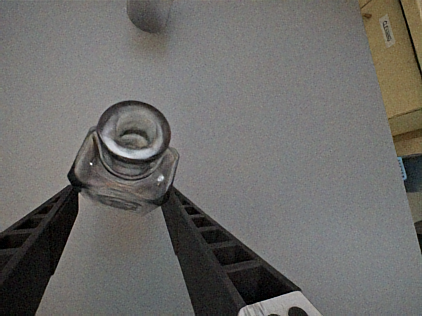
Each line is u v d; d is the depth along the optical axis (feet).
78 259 0.659
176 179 0.835
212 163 0.914
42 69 0.715
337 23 1.548
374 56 2.048
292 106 1.187
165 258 0.764
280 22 1.281
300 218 1.059
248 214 0.940
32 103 0.686
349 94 1.441
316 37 1.406
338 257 1.116
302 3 1.413
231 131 0.985
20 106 0.671
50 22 0.753
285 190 1.053
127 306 0.689
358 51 1.597
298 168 1.117
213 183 0.898
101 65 0.798
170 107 0.882
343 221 1.183
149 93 0.855
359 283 1.144
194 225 0.279
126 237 0.725
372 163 1.401
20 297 0.187
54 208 0.290
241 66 1.086
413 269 1.369
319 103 1.290
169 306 0.740
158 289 0.736
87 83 0.766
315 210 1.111
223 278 0.187
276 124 1.111
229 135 0.977
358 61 1.570
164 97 0.879
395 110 1.922
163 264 0.757
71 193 0.358
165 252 0.768
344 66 1.480
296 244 1.018
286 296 0.173
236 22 1.129
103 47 0.814
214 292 0.196
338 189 1.216
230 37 1.092
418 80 1.766
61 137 0.701
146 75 0.864
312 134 1.212
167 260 0.765
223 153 0.945
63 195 0.338
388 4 1.923
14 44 0.695
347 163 1.293
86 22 0.805
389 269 1.270
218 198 0.894
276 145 1.084
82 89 0.755
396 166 1.516
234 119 1.005
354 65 1.536
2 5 0.702
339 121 1.339
